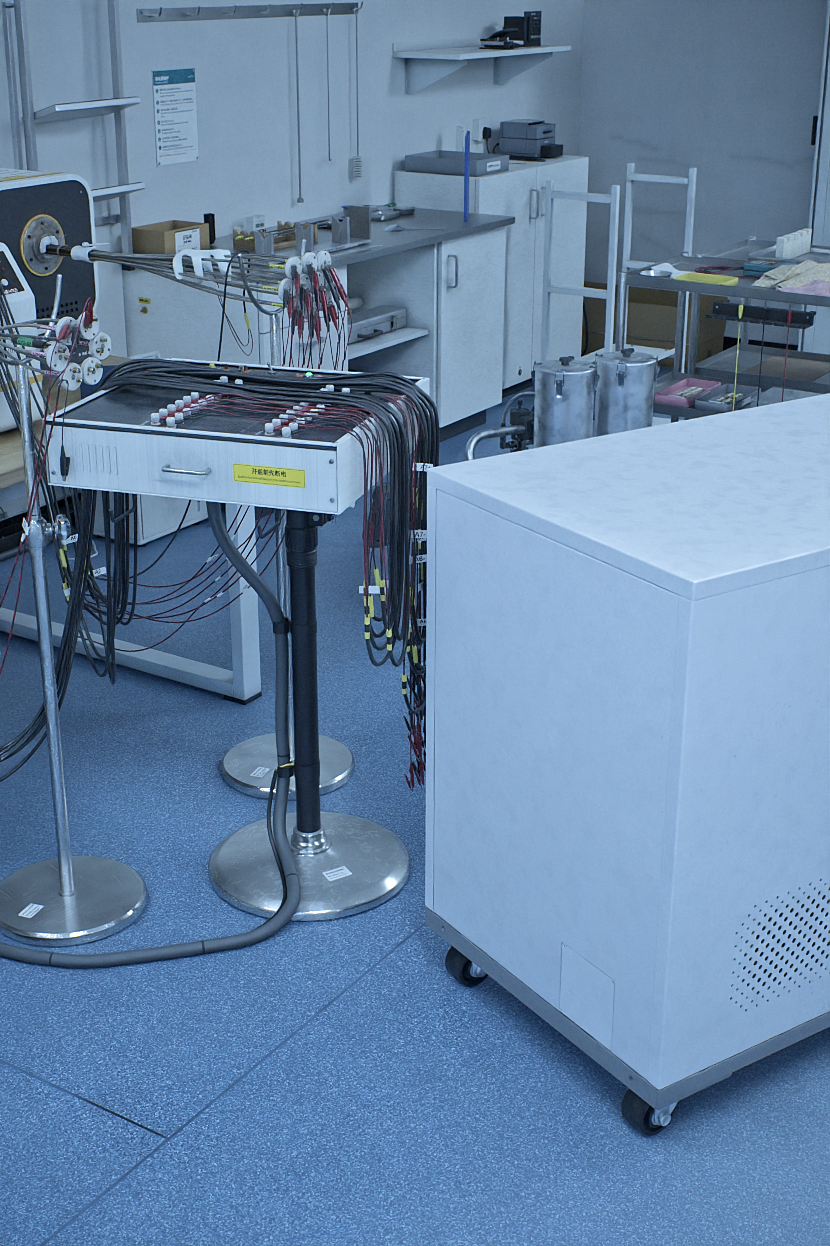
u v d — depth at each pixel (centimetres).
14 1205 239.5
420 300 591.9
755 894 241.7
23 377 276.8
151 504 505.7
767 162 724.5
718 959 241.6
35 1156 249.4
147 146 527.5
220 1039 276.7
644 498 247.0
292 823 337.8
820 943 254.7
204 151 551.0
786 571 223.2
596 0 743.5
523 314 675.6
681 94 735.9
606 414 430.7
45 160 492.1
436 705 273.9
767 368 520.0
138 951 296.8
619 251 775.9
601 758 238.5
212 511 305.1
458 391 611.8
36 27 478.6
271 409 270.0
